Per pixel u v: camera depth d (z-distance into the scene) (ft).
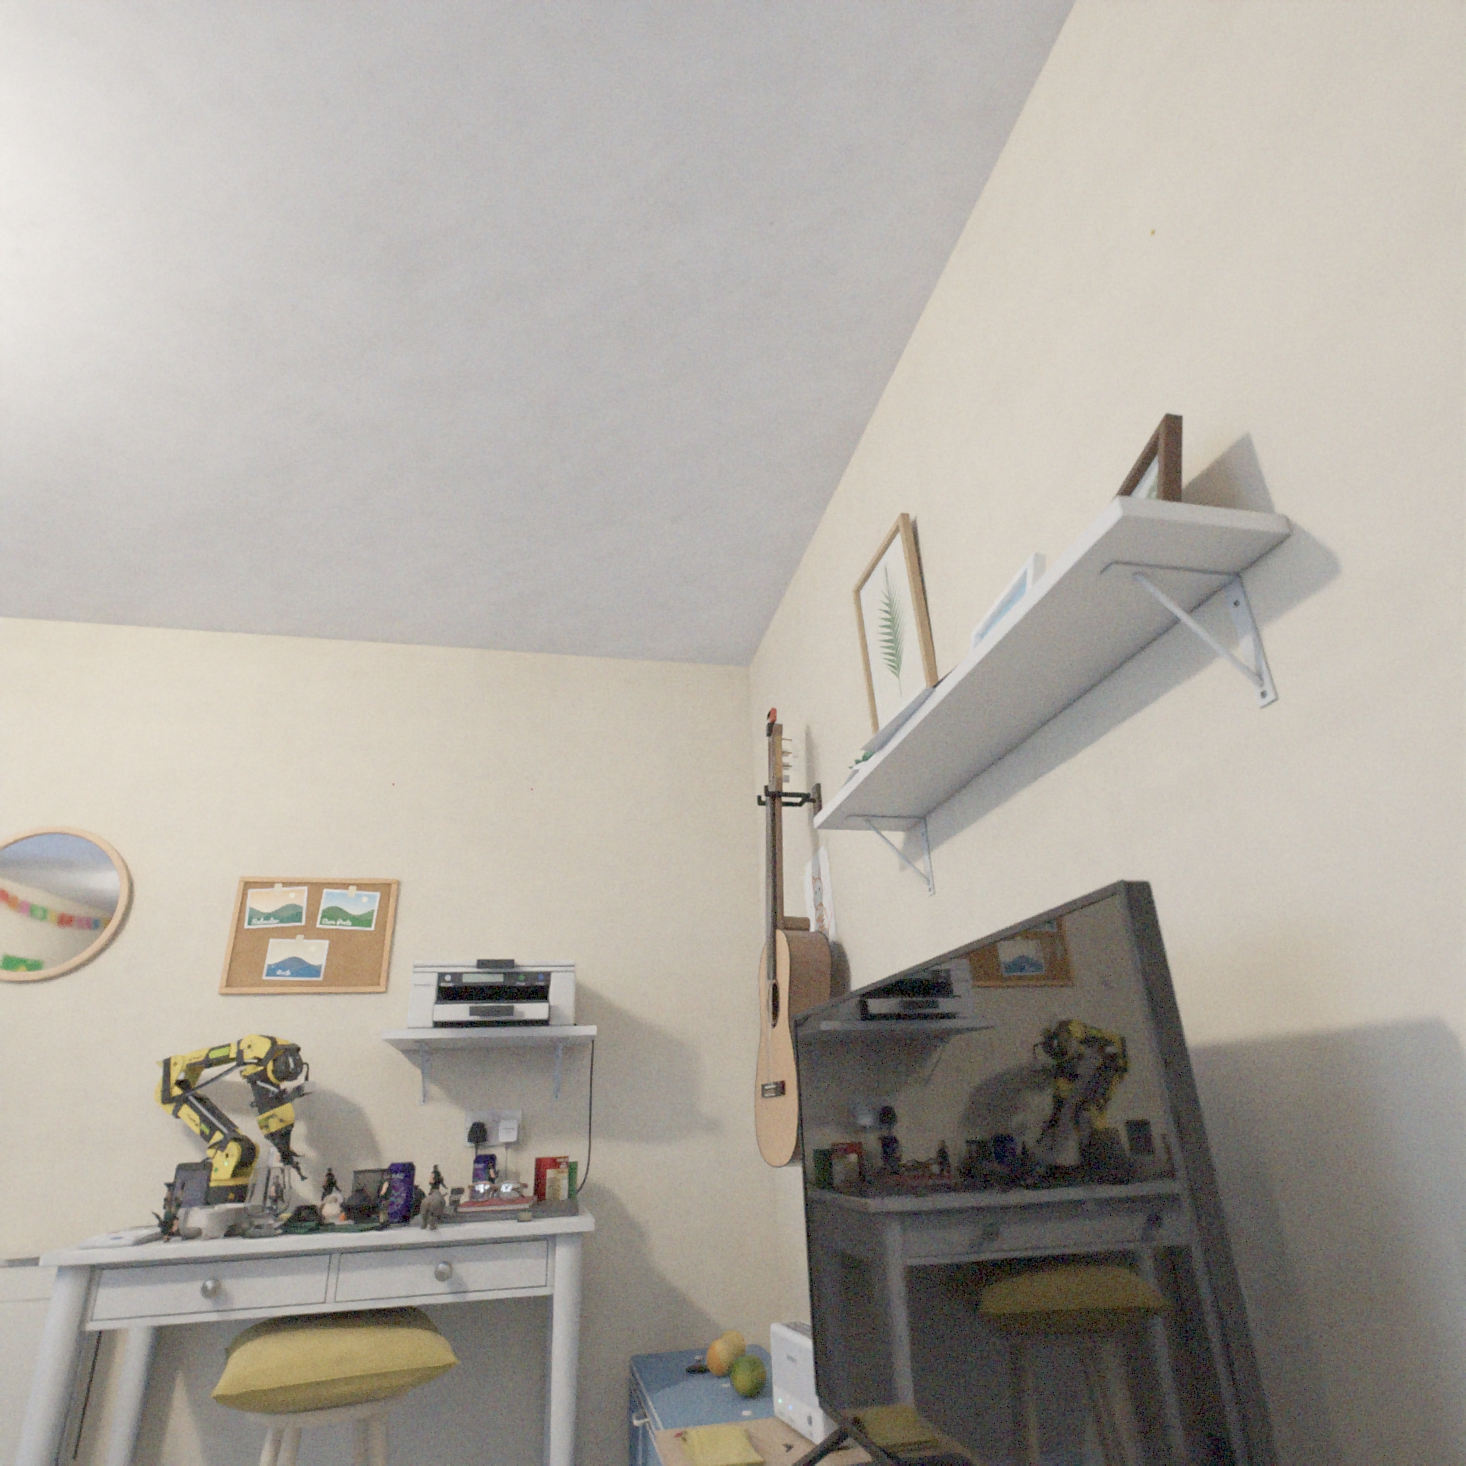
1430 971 2.265
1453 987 2.207
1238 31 3.095
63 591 8.204
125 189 4.770
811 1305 4.542
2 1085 7.115
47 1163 6.978
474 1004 6.948
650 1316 7.416
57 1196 6.910
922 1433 3.269
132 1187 7.031
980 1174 2.953
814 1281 4.534
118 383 5.985
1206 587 3.024
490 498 7.220
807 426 6.601
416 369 5.970
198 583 8.167
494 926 8.388
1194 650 3.151
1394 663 2.405
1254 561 2.889
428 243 5.126
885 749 4.357
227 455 6.653
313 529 7.503
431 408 6.297
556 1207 6.289
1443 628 2.278
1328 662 2.608
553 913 8.550
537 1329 7.218
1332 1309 2.488
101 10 4.013
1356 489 2.546
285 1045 6.960
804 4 4.095
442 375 6.026
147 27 4.081
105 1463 6.163
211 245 5.087
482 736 9.101
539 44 4.205
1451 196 2.316
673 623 9.140
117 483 6.890
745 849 9.214
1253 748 2.867
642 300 5.536
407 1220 6.099
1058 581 2.956
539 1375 7.101
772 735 7.379
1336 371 2.632
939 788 4.809
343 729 8.829
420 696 9.131
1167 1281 2.081
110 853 7.845
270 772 8.516
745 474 7.067
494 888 8.527
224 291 5.366
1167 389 3.362
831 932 6.815
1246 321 2.990
